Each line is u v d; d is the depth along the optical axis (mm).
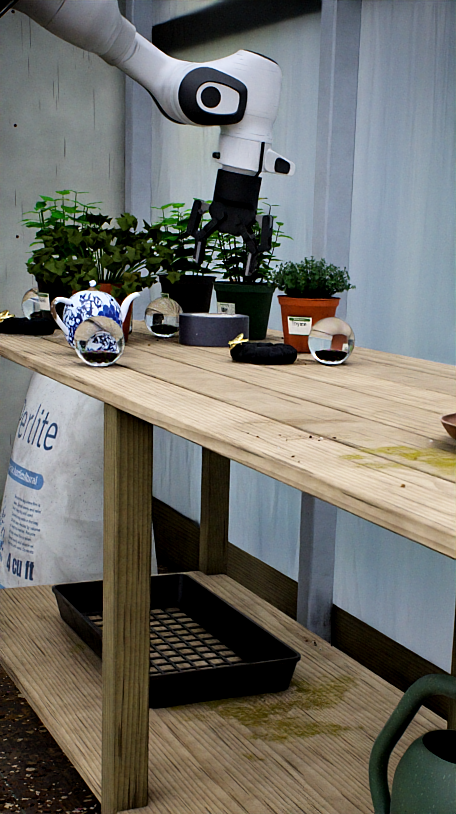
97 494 2944
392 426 1314
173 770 1767
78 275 1985
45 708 1977
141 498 1557
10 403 3565
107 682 1620
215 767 1781
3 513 3138
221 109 1972
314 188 2523
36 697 2021
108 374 1661
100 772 1754
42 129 3441
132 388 1528
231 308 2224
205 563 2764
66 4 1845
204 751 1834
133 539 1564
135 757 1633
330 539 2654
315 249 2536
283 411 1379
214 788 1715
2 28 3343
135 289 1996
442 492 973
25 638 2304
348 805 1678
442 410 1430
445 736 1452
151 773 1755
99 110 3495
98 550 2974
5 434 3578
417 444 1192
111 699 1608
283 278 2007
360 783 1746
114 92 3502
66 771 2266
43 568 2978
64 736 1872
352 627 2623
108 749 1634
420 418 1362
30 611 2464
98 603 2468
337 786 1734
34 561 2987
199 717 1960
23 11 1866
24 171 3444
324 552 2655
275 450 1134
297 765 1797
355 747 1867
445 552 855
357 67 2447
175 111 2009
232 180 2041
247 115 2004
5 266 3477
